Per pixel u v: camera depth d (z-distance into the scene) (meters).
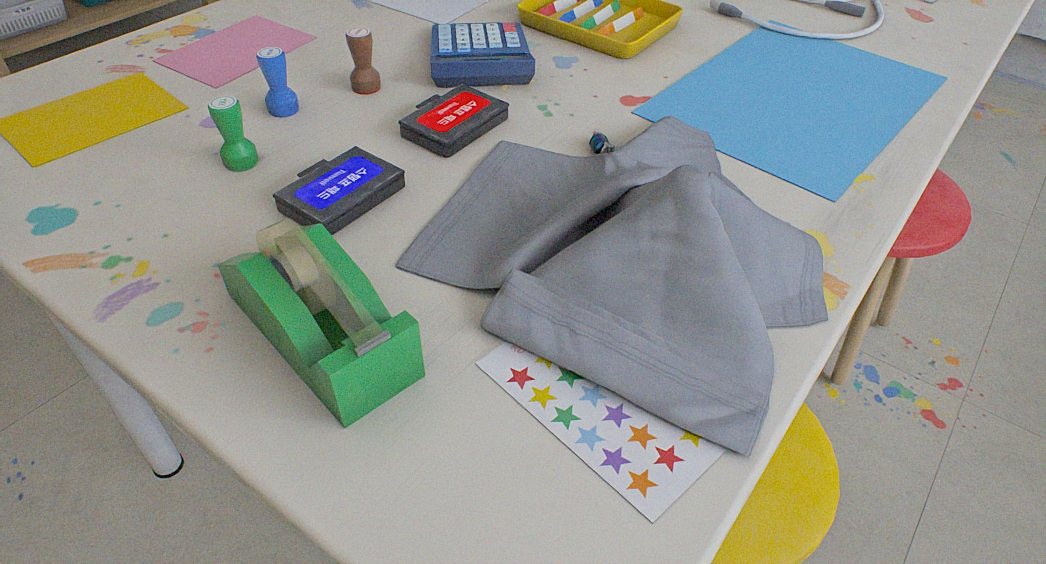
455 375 0.449
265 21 0.812
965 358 1.250
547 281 0.476
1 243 0.528
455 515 0.380
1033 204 1.586
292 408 0.427
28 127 0.640
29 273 0.506
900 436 1.128
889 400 1.179
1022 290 1.381
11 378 1.169
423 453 0.407
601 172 0.583
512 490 0.391
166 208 0.563
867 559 0.979
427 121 0.633
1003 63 2.000
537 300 0.473
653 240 0.450
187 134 0.641
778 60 0.772
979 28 0.848
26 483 1.033
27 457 1.064
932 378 1.215
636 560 0.364
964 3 0.903
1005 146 1.758
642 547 0.369
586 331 0.458
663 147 0.620
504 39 0.765
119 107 0.669
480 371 0.451
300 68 0.735
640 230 0.452
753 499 0.685
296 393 0.435
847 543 0.995
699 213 0.436
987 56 0.795
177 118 0.660
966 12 0.882
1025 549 0.997
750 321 0.445
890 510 1.034
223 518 1.000
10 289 1.317
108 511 1.004
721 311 0.445
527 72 0.703
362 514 0.379
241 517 1.002
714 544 0.372
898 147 0.654
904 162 0.636
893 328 1.299
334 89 0.705
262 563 0.955
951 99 0.722
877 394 1.187
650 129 0.632
